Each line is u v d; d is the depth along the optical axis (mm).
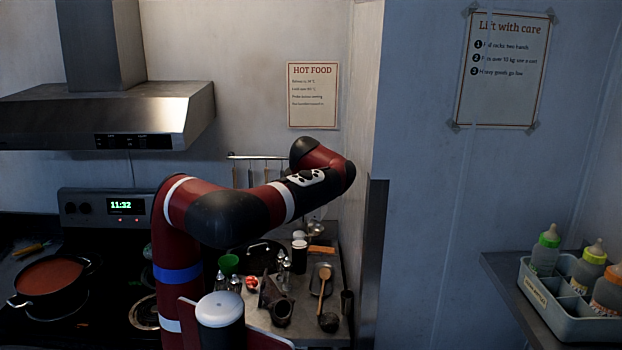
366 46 1108
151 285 1516
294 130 1648
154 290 1493
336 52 1525
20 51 1534
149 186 1761
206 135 1664
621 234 865
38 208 1819
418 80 913
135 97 1259
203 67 1556
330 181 854
